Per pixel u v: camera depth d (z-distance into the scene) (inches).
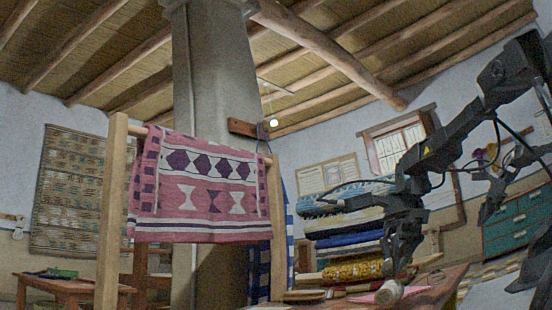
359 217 31.94
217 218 33.05
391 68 133.64
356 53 128.65
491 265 62.10
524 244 56.63
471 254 85.68
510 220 69.70
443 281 18.98
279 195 40.21
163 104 179.06
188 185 32.74
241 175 37.58
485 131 107.87
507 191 85.52
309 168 187.15
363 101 162.91
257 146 51.36
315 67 143.25
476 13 99.15
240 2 77.30
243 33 72.73
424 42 120.83
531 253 11.47
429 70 134.94
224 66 62.10
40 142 158.01
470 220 95.94
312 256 156.88
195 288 41.80
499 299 10.71
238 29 72.37
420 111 136.85
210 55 63.08
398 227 15.47
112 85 163.28
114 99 176.00
